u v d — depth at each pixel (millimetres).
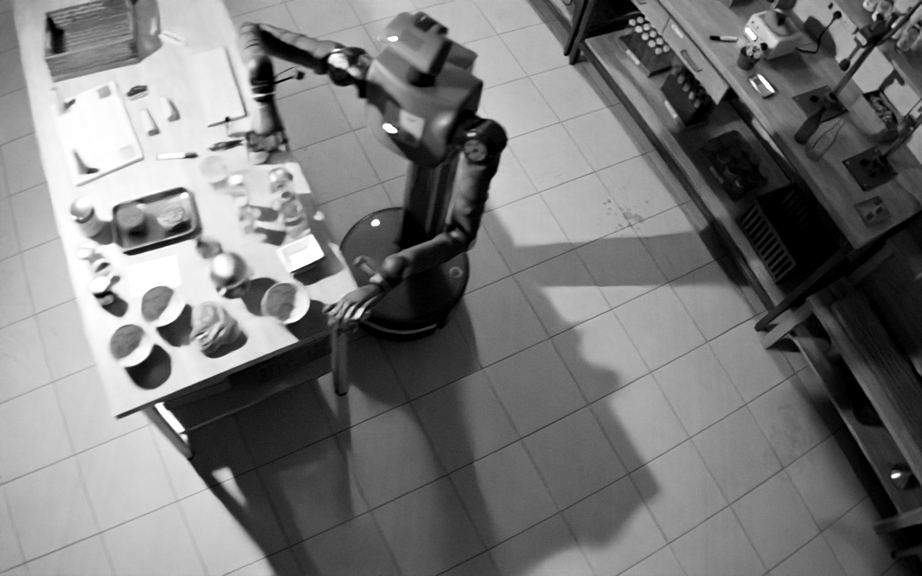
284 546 2634
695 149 3503
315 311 2152
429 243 2040
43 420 2701
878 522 2930
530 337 3156
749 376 3207
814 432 3122
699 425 3070
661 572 2765
